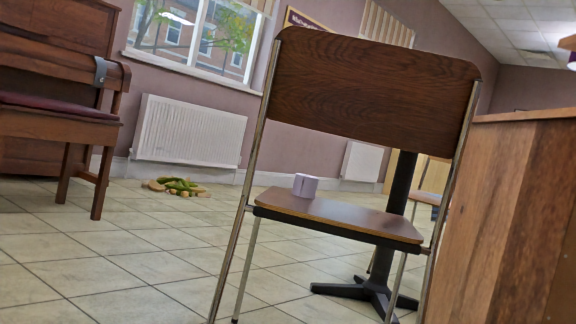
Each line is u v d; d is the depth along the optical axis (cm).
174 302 154.8
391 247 104.3
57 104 200.7
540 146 86.3
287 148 514.9
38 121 194.3
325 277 220.2
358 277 218.5
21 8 253.6
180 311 149.1
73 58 256.6
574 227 72.6
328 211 116.1
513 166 94.9
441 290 118.3
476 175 112.5
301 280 207.7
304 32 99.5
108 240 203.1
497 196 99.0
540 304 75.4
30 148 275.1
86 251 183.7
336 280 219.4
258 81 464.1
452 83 97.5
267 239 268.2
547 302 73.8
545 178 82.2
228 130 426.5
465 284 105.0
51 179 298.0
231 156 436.7
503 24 769.6
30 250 171.8
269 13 452.0
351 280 224.8
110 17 293.1
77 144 296.6
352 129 101.2
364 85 99.0
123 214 252.0
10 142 265.9
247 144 463.8
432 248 103.9
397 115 99.5
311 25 496.6
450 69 96.8
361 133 101.1
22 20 255.2
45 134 197.9
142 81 357.8
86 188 294.7
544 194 81.4
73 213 232.5
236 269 202.8
